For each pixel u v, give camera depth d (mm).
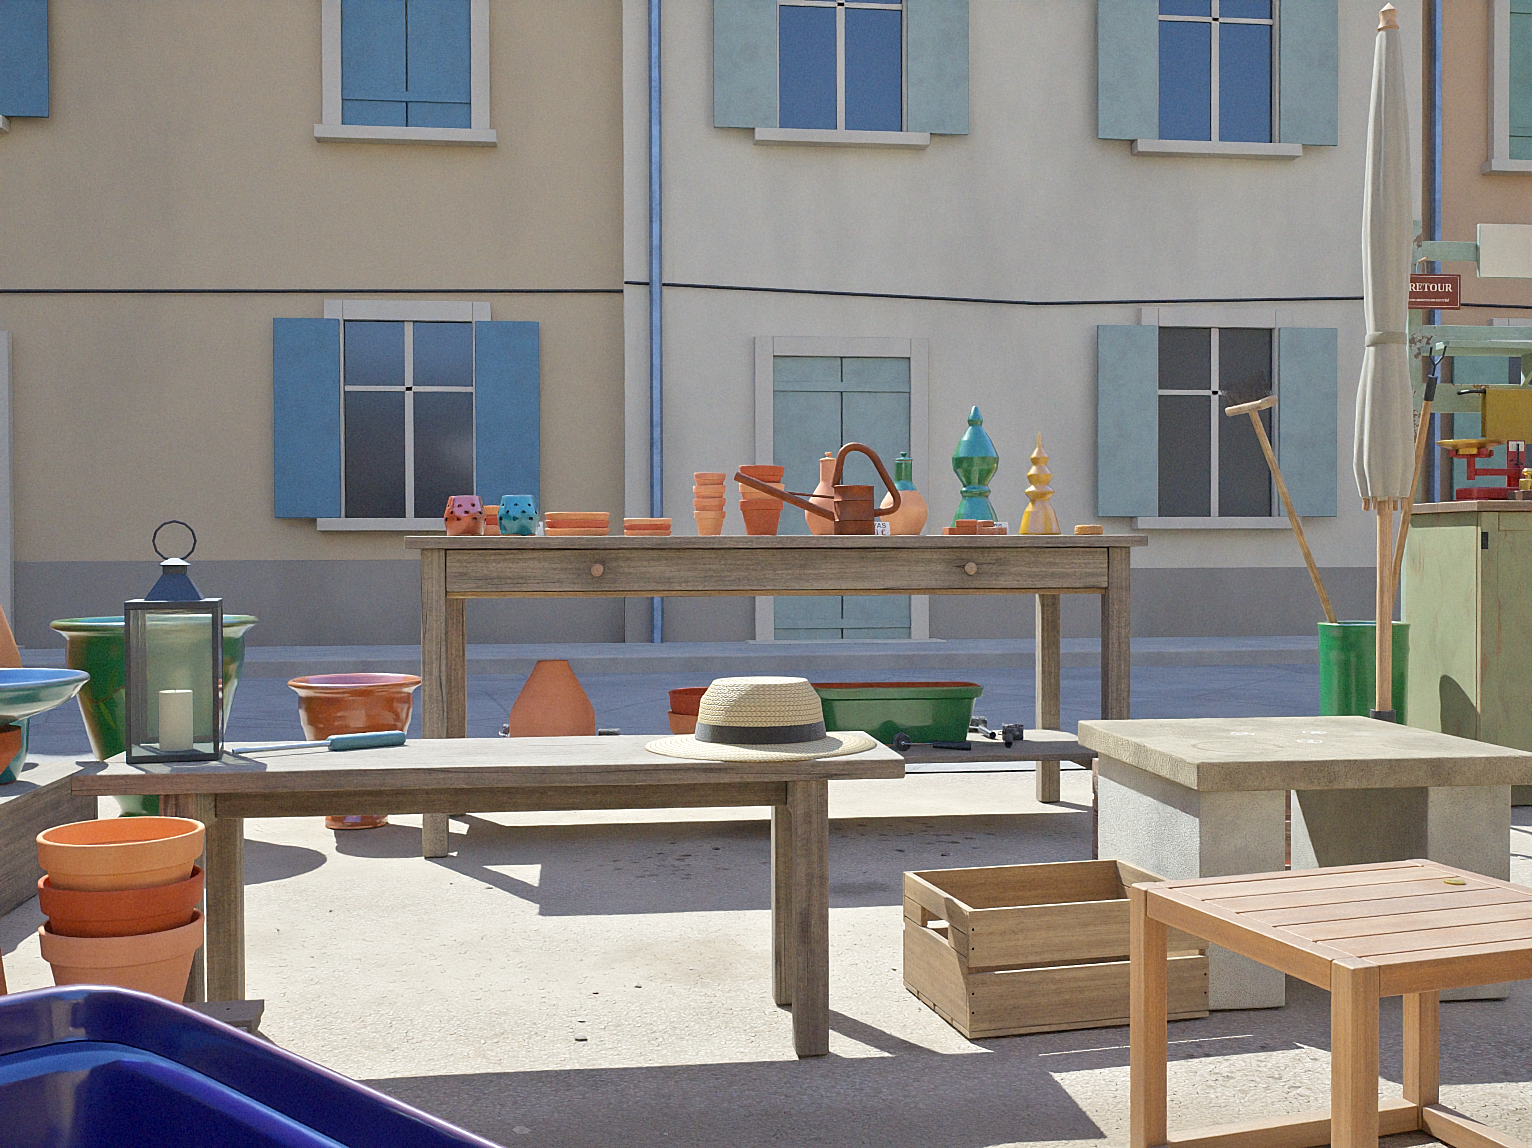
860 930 3031
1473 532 4400
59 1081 1459
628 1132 1984
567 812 4414
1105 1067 2229
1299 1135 1908
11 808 3217
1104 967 2404
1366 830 2726
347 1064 2260
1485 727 4374
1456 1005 2528
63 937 1842
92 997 1509
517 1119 2030
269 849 3877
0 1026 1463
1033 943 2372
